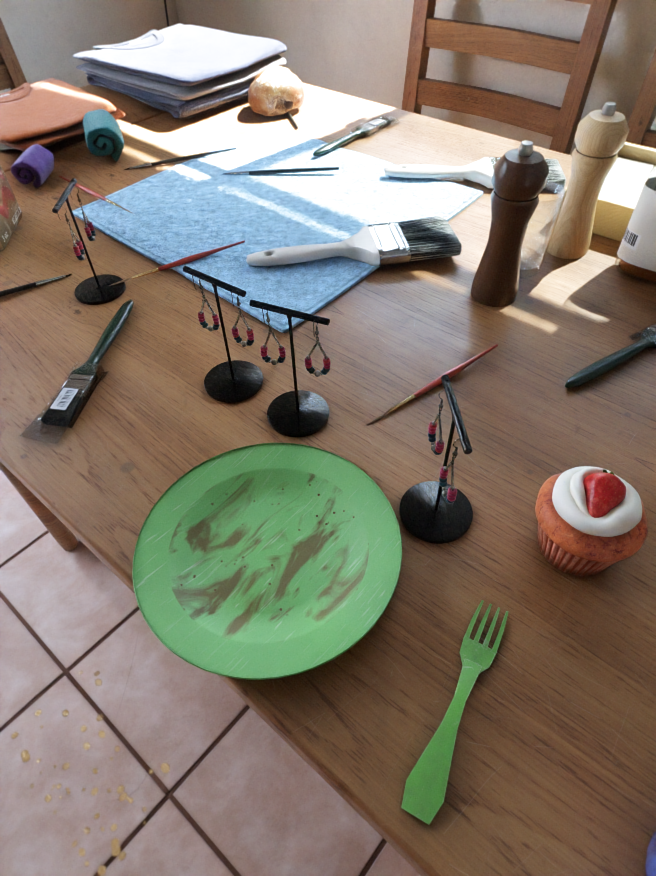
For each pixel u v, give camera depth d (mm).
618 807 325
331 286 667
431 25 1215
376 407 540
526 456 497
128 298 667
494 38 1167
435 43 1234
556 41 1094
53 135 929
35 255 734
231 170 880
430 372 571
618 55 1110
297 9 1508
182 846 935
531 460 494
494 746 347
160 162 902
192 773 1005
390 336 610
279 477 470
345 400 547
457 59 1314
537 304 642
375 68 1460
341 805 968
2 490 1428
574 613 401
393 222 723
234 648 372
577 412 530
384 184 838
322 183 844
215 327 528
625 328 611
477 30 1176
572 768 338
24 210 816
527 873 306
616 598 408
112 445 515
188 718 1065
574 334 606
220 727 1054
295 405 538
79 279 695
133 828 953
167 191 837
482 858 310
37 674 1125
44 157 861
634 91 1127
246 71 1068
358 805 330
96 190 854
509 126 1325
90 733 1051
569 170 865
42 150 867
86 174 891
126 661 1138
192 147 951
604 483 381
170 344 609
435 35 1224
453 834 318
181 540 431
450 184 833
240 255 716
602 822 320
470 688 360
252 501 461
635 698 363
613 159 621
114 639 1168
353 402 545
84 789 992
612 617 399
